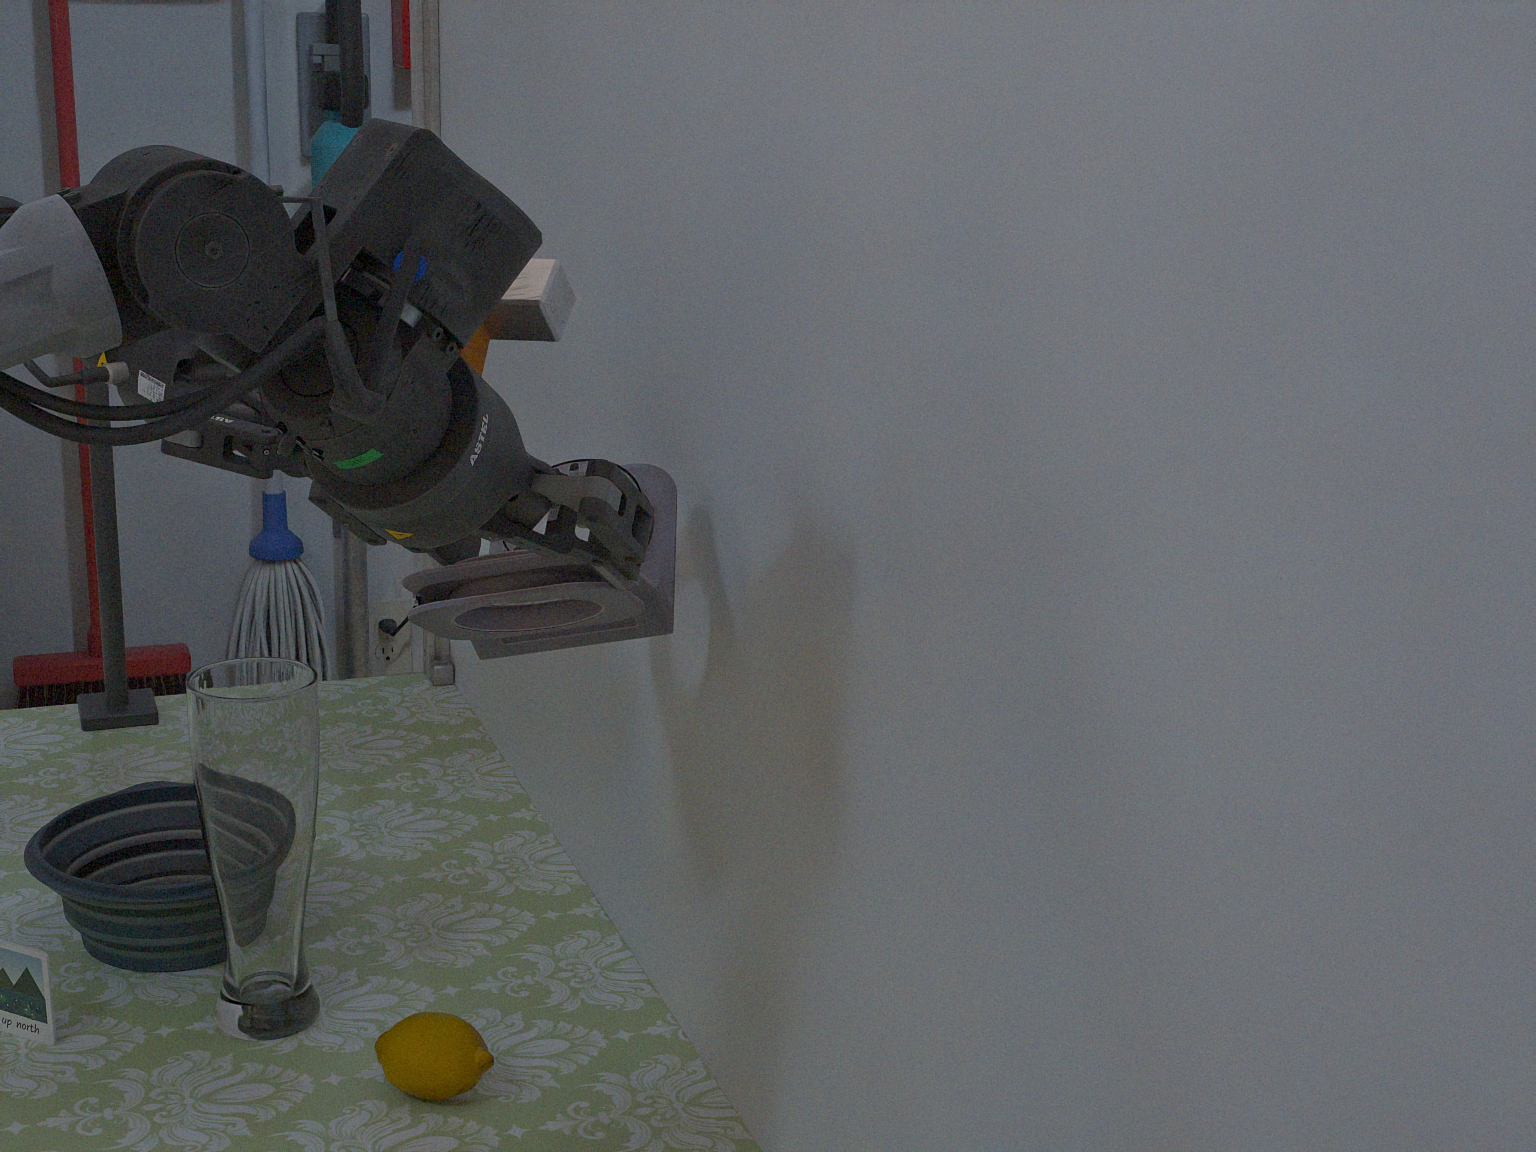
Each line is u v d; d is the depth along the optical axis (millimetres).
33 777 1637
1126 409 729
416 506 826
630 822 1362
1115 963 766
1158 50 692
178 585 2870
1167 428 705
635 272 1260
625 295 1283
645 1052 1261
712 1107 1204
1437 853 587
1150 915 740
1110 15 719
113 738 1720
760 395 1073
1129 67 710
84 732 1730
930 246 869
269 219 735
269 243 737
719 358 1128
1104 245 735
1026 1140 847
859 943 1002
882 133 905
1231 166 657
